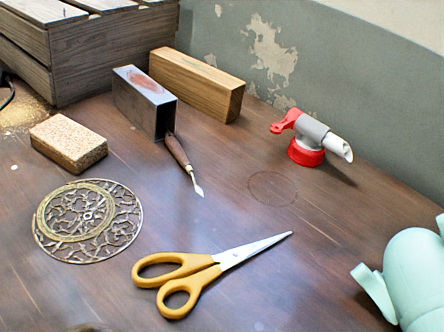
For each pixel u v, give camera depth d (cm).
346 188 50.9
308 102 61.4
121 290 33.4
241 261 37.7
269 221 43.7
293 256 39.8
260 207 45.4
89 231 38.3
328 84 57.1
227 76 58.9
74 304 31.3
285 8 56.4
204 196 45.6
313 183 50.7
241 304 34.2
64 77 54.2
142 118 53.1
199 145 54.0
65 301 31.3
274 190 48.4
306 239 42.1
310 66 58.0
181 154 49.5
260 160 53.2
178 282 33.8
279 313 33.8
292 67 60.6
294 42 58.1
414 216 48.0
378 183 53.0
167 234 39.9
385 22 46.0
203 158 51.7
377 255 41.4
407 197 51.3
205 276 34.9
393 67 48.0
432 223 47.3
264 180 49.7
